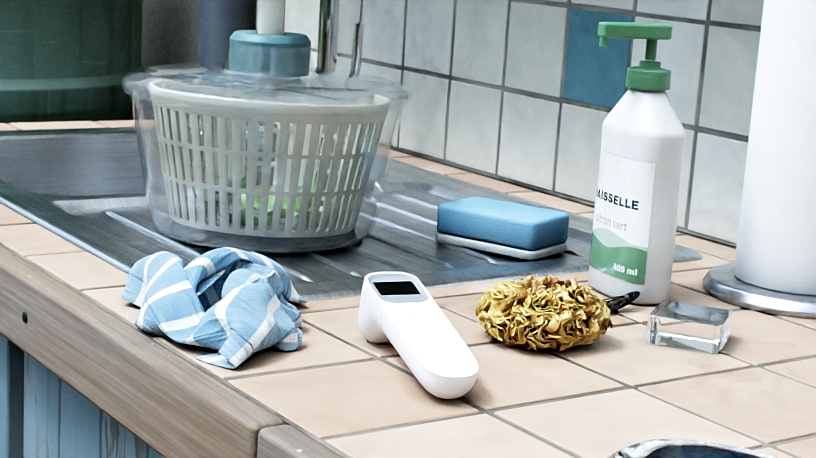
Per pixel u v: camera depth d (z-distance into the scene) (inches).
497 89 64.33
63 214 51.37
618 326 41.90
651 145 43.06
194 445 34.26
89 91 81.42
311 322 40.22
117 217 52.46
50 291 41.59
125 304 40.79
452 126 67.15
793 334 42.02
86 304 40.41
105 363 38.32
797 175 44.00
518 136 63.28
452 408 33.79
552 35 60.97
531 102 62.40
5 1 77.45
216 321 36.42
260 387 34.42
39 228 49.48
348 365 36.53
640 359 38.59
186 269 38.93
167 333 37.13
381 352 37.76
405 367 36.65
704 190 54.48
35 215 50.65
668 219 43.71
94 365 38.95
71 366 40.32
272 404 33.29
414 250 49.90
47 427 46.59
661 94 43.70
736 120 52.95
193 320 37.68
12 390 49.61
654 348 39.70
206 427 33.67
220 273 39.24
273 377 35.22
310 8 76.74
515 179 63.66
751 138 45.44
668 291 44.37
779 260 44.68
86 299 40.97
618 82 57.89
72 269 44.25
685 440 28.58
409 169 65.09
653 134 43.00
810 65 43.30
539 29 61.63
